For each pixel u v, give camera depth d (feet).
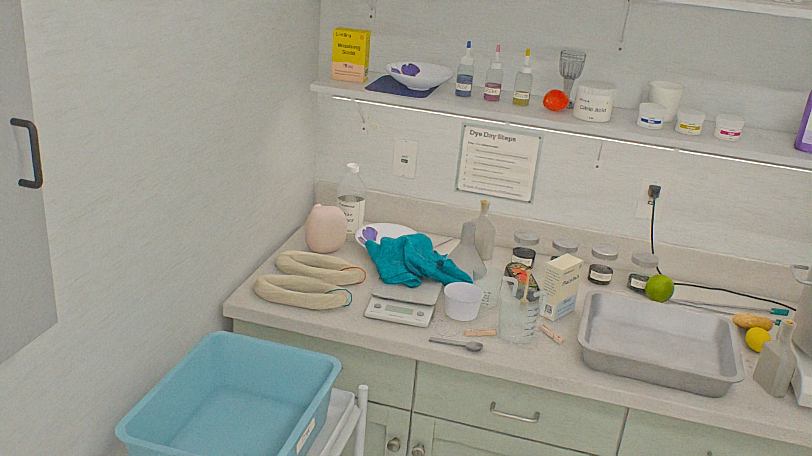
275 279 6.094
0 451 3.785
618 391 5.238
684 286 6.779
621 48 6.338
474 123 6.940
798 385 5.216
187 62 4.854
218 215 5.682
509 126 6.863
